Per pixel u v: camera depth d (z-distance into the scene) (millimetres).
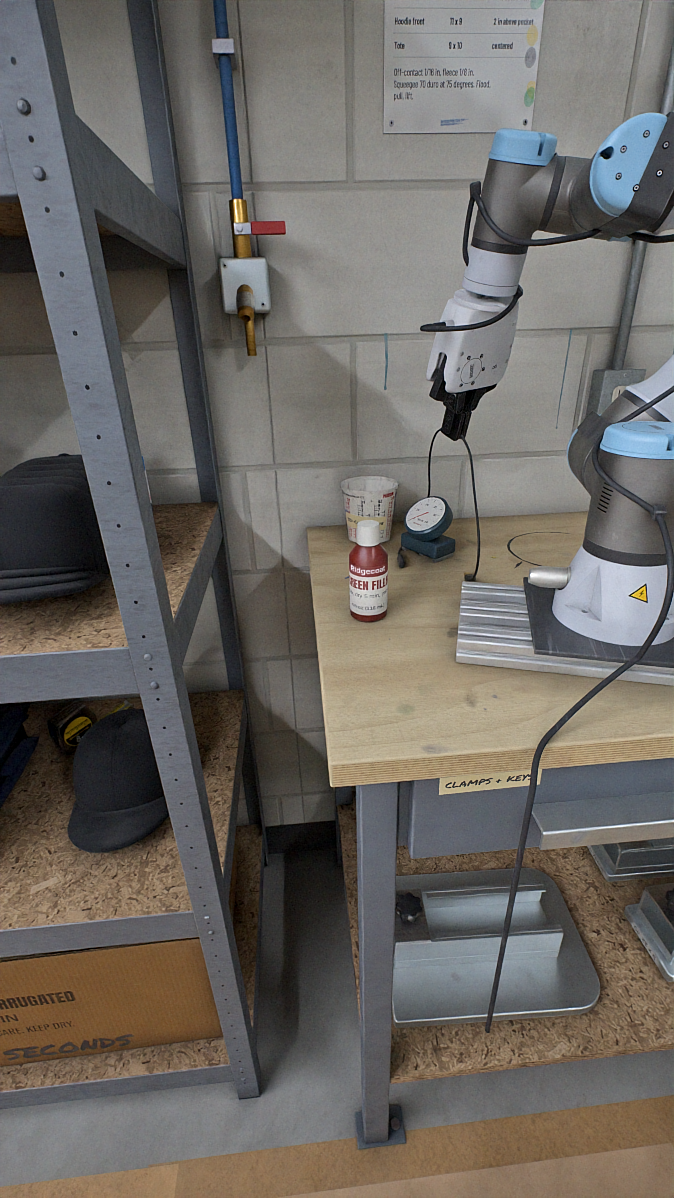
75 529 597
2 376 851
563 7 713
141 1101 958
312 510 995
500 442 968
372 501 871
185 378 872
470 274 593
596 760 485
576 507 1038
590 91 755
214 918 721
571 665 558
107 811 826
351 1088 966
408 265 831
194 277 814
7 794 902
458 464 980
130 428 451
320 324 857
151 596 500
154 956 818
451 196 796
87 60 696
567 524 979
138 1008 874
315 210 789
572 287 865
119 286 811
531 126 765
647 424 524
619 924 997
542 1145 891
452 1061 819
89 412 424
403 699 535
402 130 754
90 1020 875
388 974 673
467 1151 887
